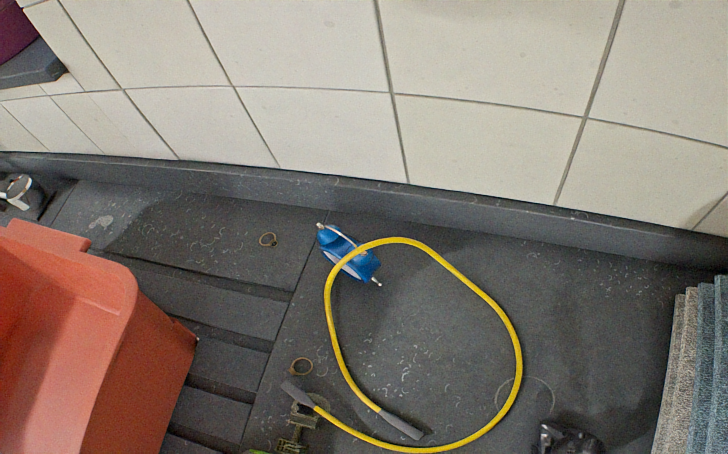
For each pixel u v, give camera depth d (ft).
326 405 1.273
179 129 1.273
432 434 1.240
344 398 1.289
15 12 0.874
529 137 1.064
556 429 1.176
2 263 1.192
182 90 1.072
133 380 0.989
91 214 1.622
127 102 1.139
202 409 1.262
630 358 1.333
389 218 1.568
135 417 1.017
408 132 1.134
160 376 1.128
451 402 1.284
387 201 1.448
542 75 0.857
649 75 0.787
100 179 1.674
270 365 1.334
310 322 1.400
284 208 1.601
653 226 1.325
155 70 0.988
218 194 1.622
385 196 1.419
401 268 1.484
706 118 0.854
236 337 1.396
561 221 1.360
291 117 1.145
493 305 1.404
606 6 0.654
